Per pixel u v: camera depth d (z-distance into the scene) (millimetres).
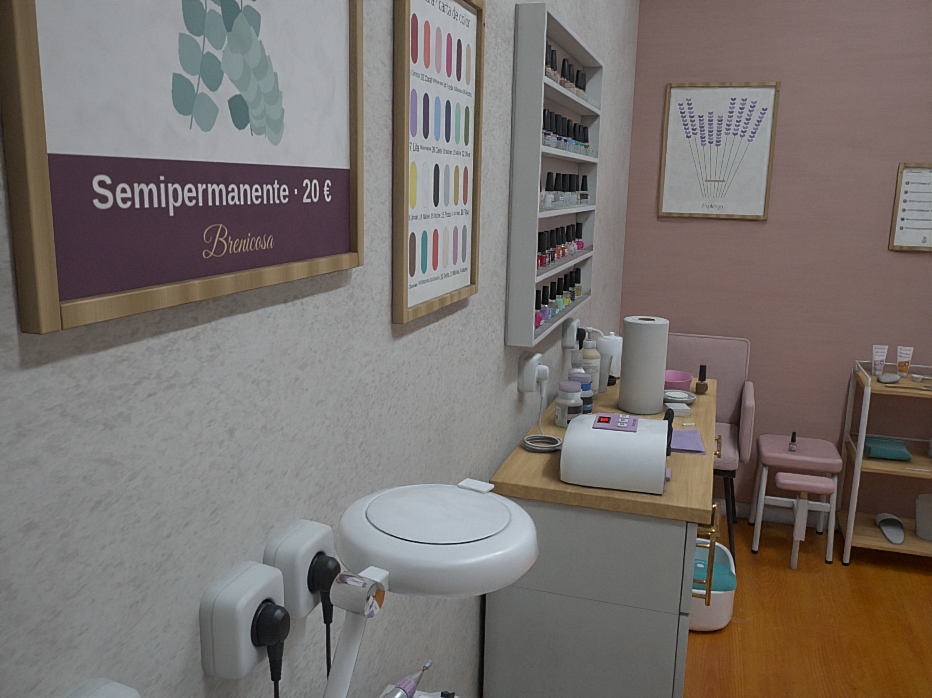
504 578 515
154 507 610
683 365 3400
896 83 3047
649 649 1482
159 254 580
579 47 1845
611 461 1463
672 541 1431
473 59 1237
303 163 767
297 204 763
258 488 752
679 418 1938
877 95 3073
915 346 3195
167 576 632
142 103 551
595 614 1502
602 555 1476
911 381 3075
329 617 804
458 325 1301
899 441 3180
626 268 3476
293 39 731
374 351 985
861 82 3081
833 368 3301
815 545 3262
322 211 811
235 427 706
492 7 1335
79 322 500
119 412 565
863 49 3059
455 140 1188
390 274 1013
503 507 575
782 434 3410
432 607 1292
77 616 543
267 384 752
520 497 1494
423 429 1180
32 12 448
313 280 821
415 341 1118
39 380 495
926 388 2936
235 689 742
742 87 3201
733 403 3348
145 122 555
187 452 644
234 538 720
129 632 594
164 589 630
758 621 2678
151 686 624
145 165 559
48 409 504
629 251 3459
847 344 3268
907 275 3157
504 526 545
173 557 637
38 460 500
